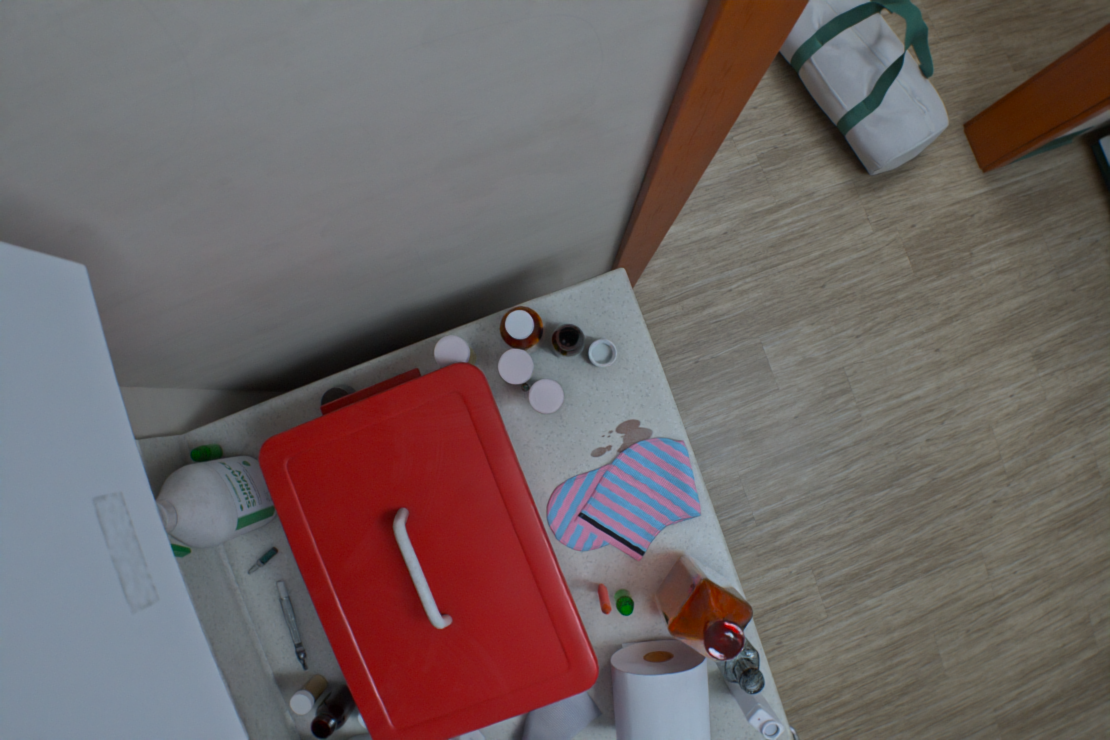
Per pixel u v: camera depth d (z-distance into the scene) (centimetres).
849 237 174.1
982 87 175.6
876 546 171.5
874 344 173.2
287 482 69.4
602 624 81.9
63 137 28.4
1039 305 173.5
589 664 68.8
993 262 173.9
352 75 34.1
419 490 69.5
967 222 174.3
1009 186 174.6
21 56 22.6
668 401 82.7
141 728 20.5
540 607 69.2
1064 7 176.5
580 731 81.4
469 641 69.0
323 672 81.6
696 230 174.1
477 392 69.7
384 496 69.5
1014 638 170.5
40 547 19.3
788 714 170.0
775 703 81.5
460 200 60.2
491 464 69.5
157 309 56.2
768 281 173.7
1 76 23.1
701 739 72.0
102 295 48.1
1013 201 174.5
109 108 28.0
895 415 172.6
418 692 68.9
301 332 85.9
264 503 77.7
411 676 68.9
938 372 172.9
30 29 21.6
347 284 72.8
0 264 21.5
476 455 69.7
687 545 82.2
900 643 170.6
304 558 69.1
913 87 150.9
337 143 40.9
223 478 70.9
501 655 69.0
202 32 26.0
